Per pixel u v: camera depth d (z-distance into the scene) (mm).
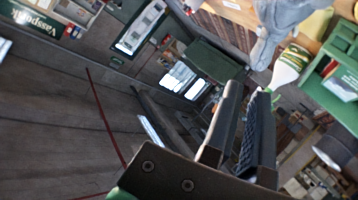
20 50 2543
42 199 1258
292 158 2706
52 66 3283
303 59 430
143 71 5332
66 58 3404
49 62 3172
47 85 2768
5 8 1865
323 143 1345
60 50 3180
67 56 3390
